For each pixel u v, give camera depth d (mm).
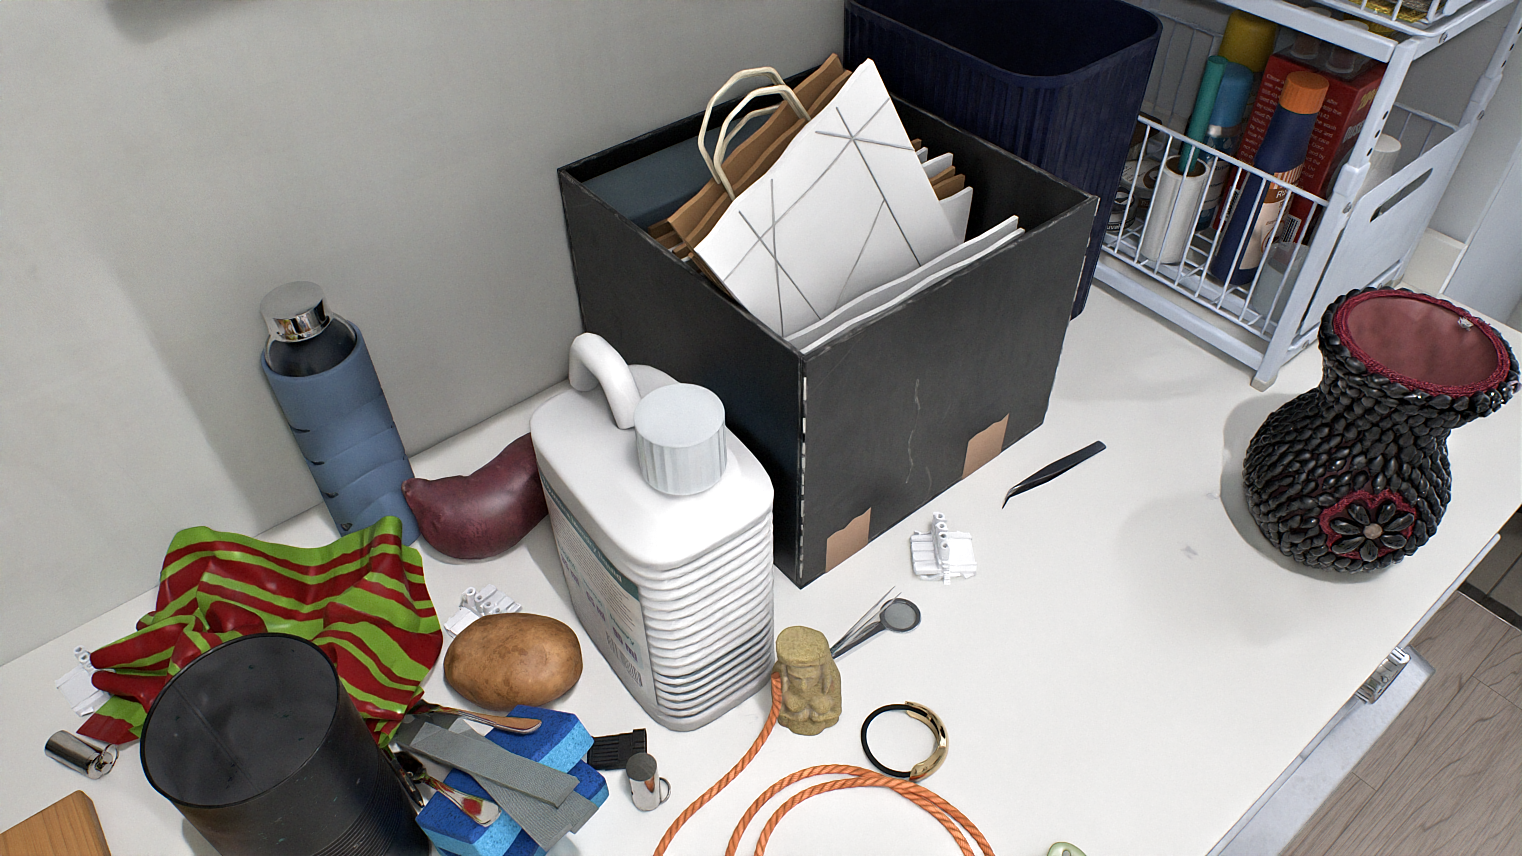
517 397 977
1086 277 1006
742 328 691
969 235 897
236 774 603
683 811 681
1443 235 1036
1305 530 771
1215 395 963
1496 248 1151
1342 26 758
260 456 830
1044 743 716
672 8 844
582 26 801
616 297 839
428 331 869
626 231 766
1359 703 984
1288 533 779
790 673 670
